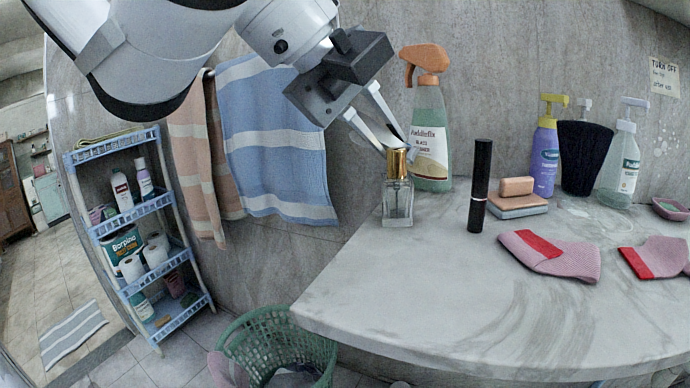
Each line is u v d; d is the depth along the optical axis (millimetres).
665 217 219
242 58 509
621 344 92
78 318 941
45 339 668
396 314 182
